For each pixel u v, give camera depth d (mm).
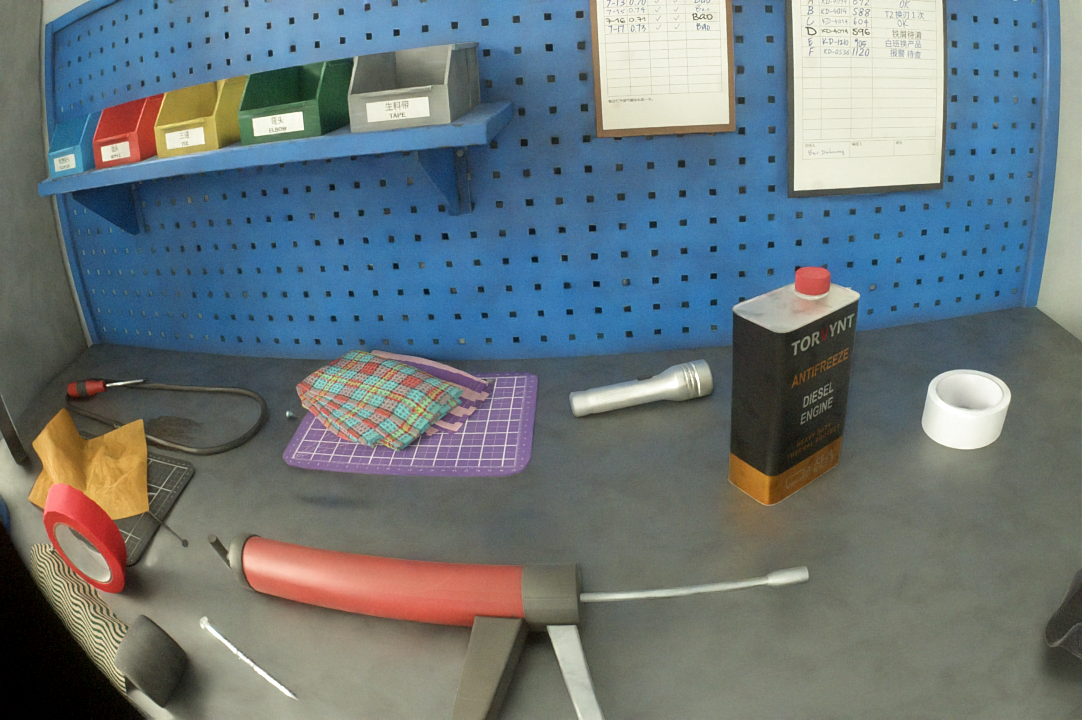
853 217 834
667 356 851
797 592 435
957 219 847
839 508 533
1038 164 835
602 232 815
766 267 844
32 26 616
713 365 821
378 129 584
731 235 828
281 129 574
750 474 559
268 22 705
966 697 283
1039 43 784
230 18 696
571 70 758
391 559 412
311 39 718
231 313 809
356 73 589
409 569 399
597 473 613
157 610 309
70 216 738
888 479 563
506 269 819
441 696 326
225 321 812
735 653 378
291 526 491
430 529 518
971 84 795
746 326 528
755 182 811
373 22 721
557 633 372
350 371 732
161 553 390
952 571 422
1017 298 894
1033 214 857
